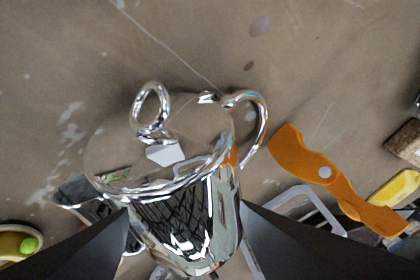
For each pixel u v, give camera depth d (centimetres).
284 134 28.6
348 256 6.5
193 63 21.1
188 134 15.8
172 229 15.9
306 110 29.1
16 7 15.2
